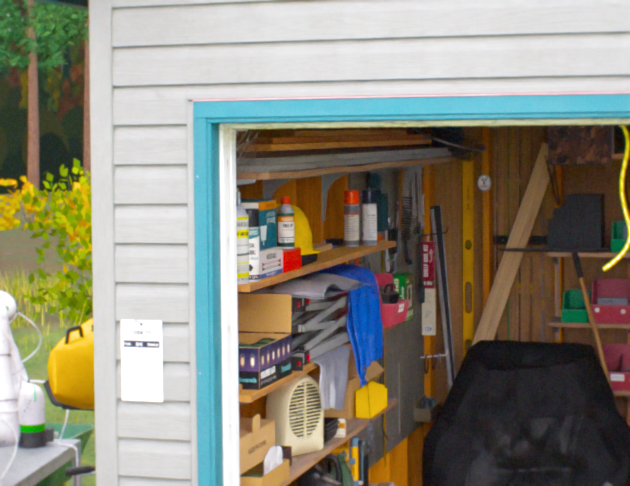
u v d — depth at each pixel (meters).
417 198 8.556
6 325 6.914
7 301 7.525
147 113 4.832
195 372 4.806
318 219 6.781
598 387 7.992
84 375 5.608
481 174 8.782
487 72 4.521
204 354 4.780
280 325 5.546
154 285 4.864
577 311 8.232
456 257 8.845
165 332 4.852
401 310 6.931
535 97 4.454
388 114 4.581
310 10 4.670
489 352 8.177
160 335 4.848
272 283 5.316
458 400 8.085
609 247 8.558
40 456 7.399
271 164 5.198
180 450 4.856
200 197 4.761
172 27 4.795
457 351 8.868
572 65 4.450
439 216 8.799
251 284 5.101
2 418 6.830
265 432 5.446
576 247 8.280
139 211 4.862
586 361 7.957
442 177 8.847
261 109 4.692
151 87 4.837
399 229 7.896
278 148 5.342
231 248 4.901
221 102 4.727
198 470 4.804
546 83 4.481
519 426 7.975
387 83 4.620
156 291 4.857
